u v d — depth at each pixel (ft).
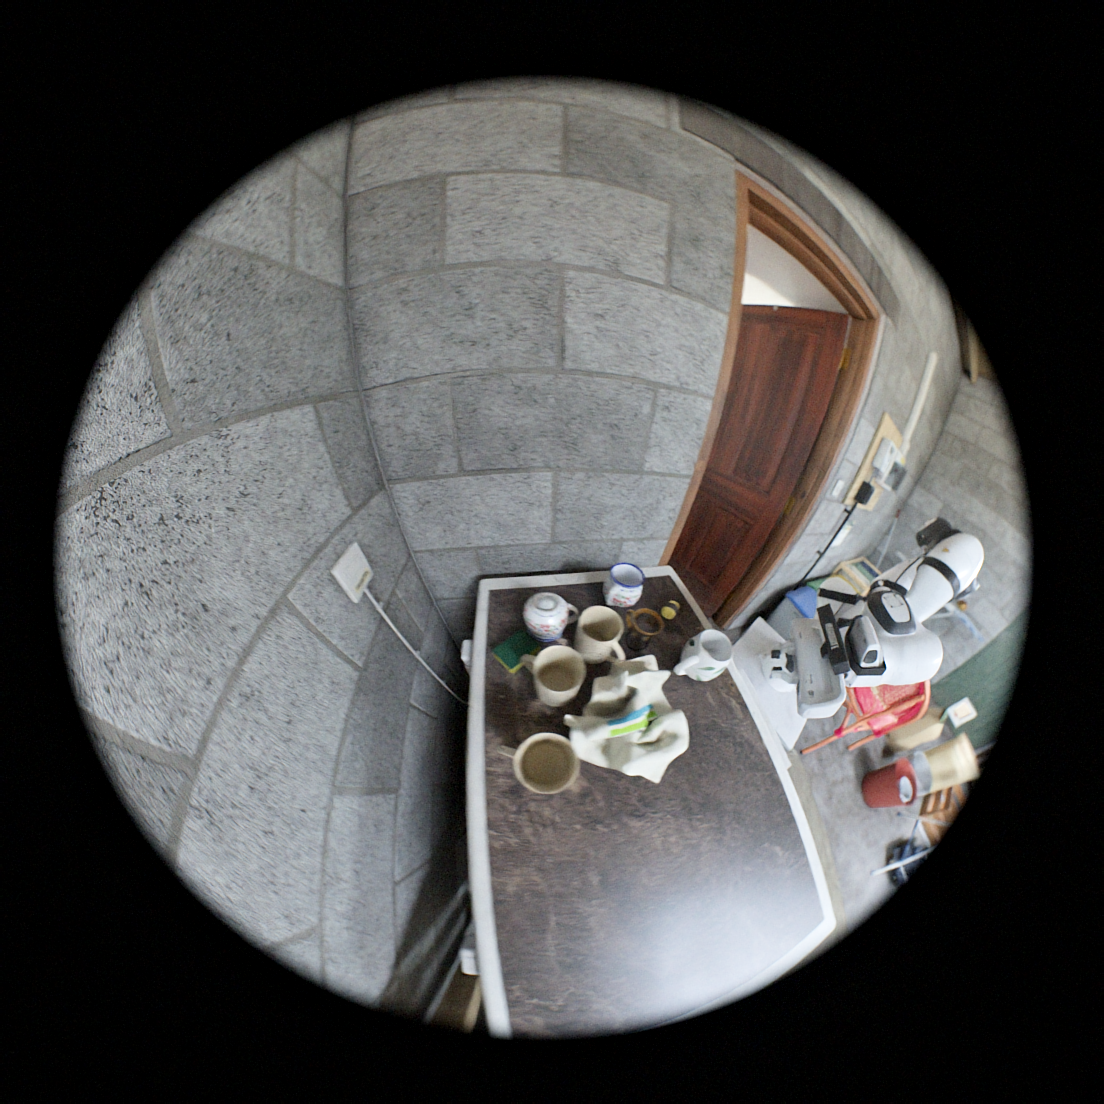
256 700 0.417
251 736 0.337
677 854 0.506
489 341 1.075
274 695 0.504
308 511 0.827
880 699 1.123
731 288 0.756
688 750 0.940
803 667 0.752
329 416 0.879
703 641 1.375
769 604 4.155
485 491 1.776
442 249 0.617
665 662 1.411
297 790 0.403
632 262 0.743
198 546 0.291
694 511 4.542
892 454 1.389
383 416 1.261
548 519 2.020
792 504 2.682
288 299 0.338
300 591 0.763
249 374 0.348
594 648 1.276
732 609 4.231
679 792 0.766
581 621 1.417
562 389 1.333
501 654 1.402
